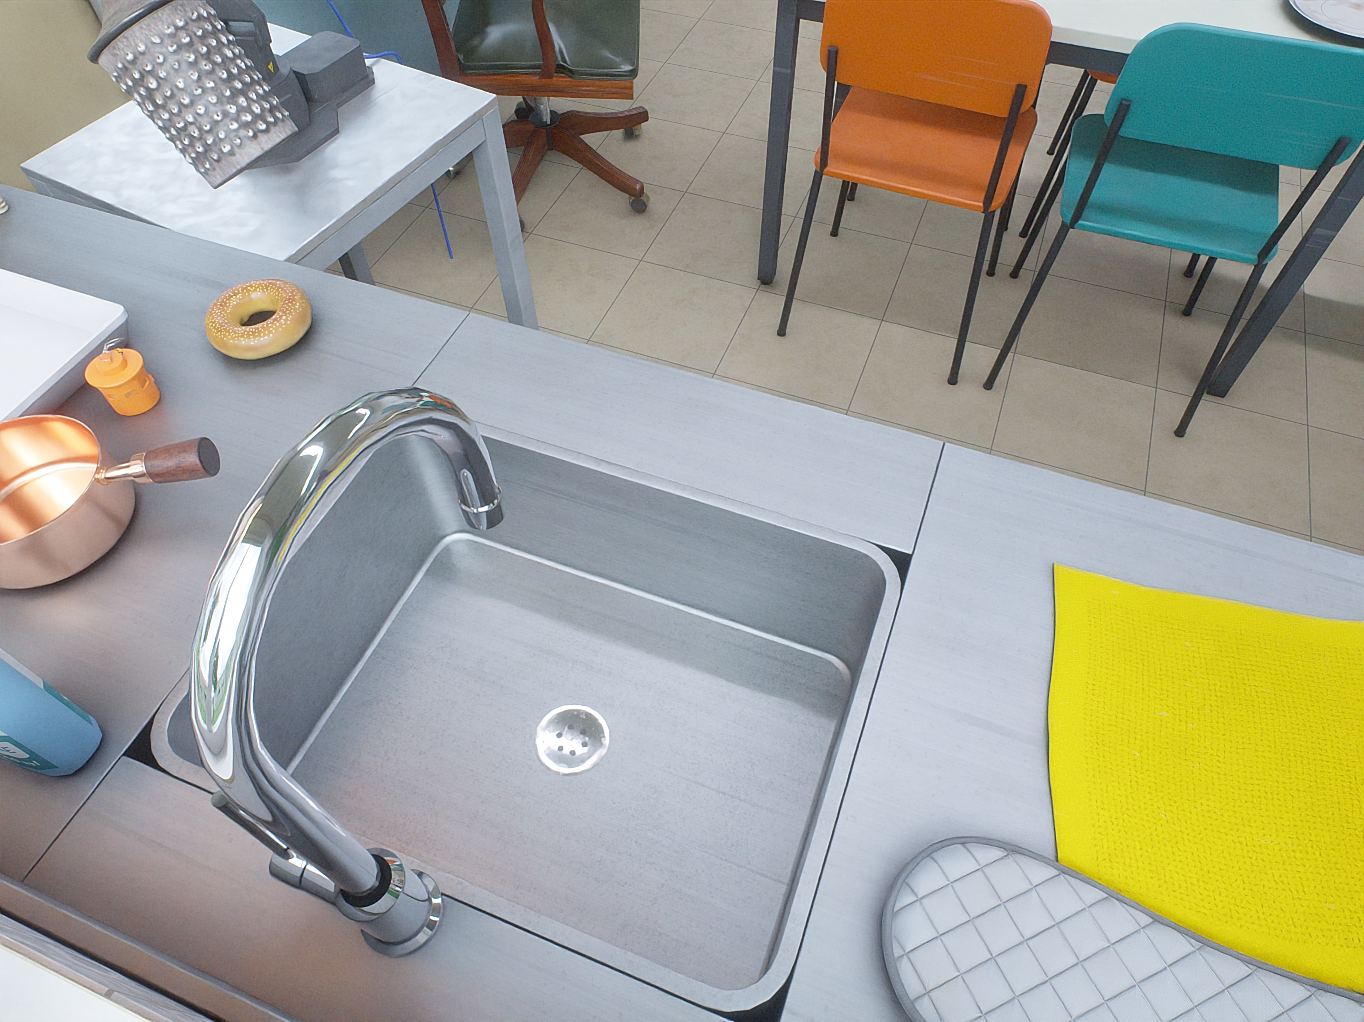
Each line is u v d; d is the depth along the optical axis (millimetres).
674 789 828
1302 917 582
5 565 701
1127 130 1558
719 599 907
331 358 896
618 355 896
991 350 2185
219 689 339
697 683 891
